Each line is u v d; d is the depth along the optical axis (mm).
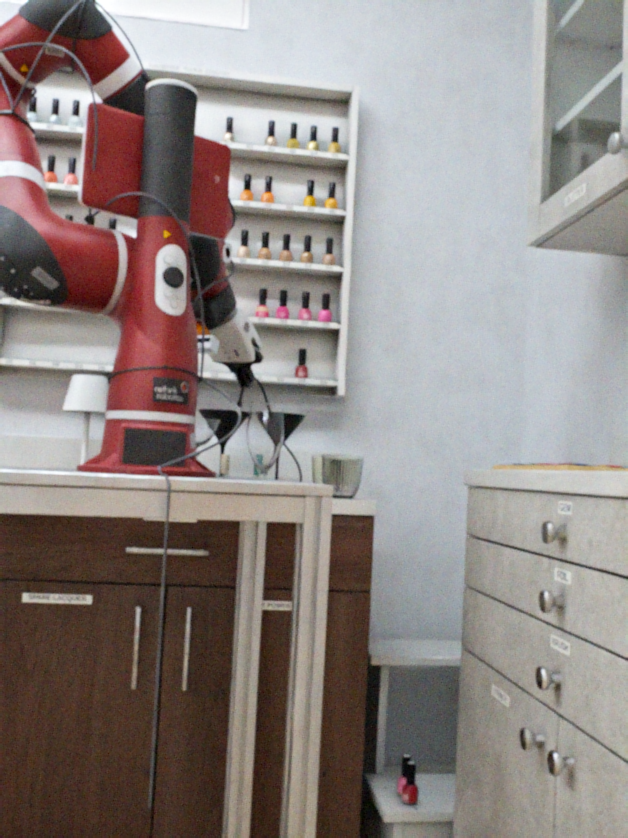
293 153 1954
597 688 994
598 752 981
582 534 1058
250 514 1146
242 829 1460
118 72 1386
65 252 1225
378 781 1725
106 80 1388
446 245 2070
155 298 1255
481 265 2079
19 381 1914
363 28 2070
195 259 1445
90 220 1288
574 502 1086
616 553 969
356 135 1977
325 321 1959
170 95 1280
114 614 1582
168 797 1578
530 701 1187
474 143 2094
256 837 1596
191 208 1357
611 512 986
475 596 1448
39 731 1552
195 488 1121
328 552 1178
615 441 1557
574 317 1807
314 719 1162
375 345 2032
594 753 991
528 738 1122
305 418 1999
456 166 2084
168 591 1598
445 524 2032
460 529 2037
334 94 2000
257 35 2032
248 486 1145
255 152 1959
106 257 1264
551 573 1143
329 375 1999
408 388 2037
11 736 1545
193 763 1587
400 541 2015
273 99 2016
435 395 2046
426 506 2028
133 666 1543
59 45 1349
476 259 2078
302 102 2025
